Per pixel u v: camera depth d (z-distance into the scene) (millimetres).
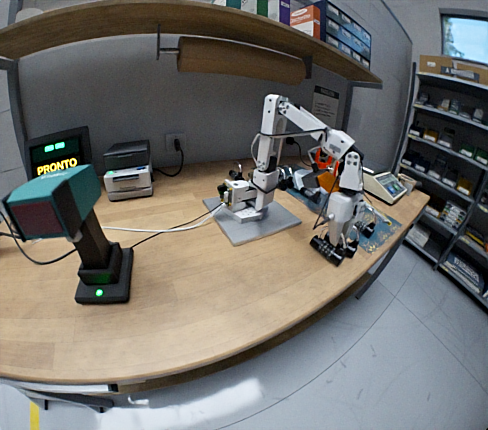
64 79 420
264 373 672
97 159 607
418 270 1099
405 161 1349
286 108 263
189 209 448
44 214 112
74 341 147
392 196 472
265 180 344
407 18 829
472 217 792
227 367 551
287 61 550
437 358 382
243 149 833
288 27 397
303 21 470
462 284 684
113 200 468
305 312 212
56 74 396
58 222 119
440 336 496
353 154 211
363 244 327
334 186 269
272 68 544
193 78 605
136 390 421
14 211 100
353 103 1005
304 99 821
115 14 277
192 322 204
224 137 771
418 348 520
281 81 624
